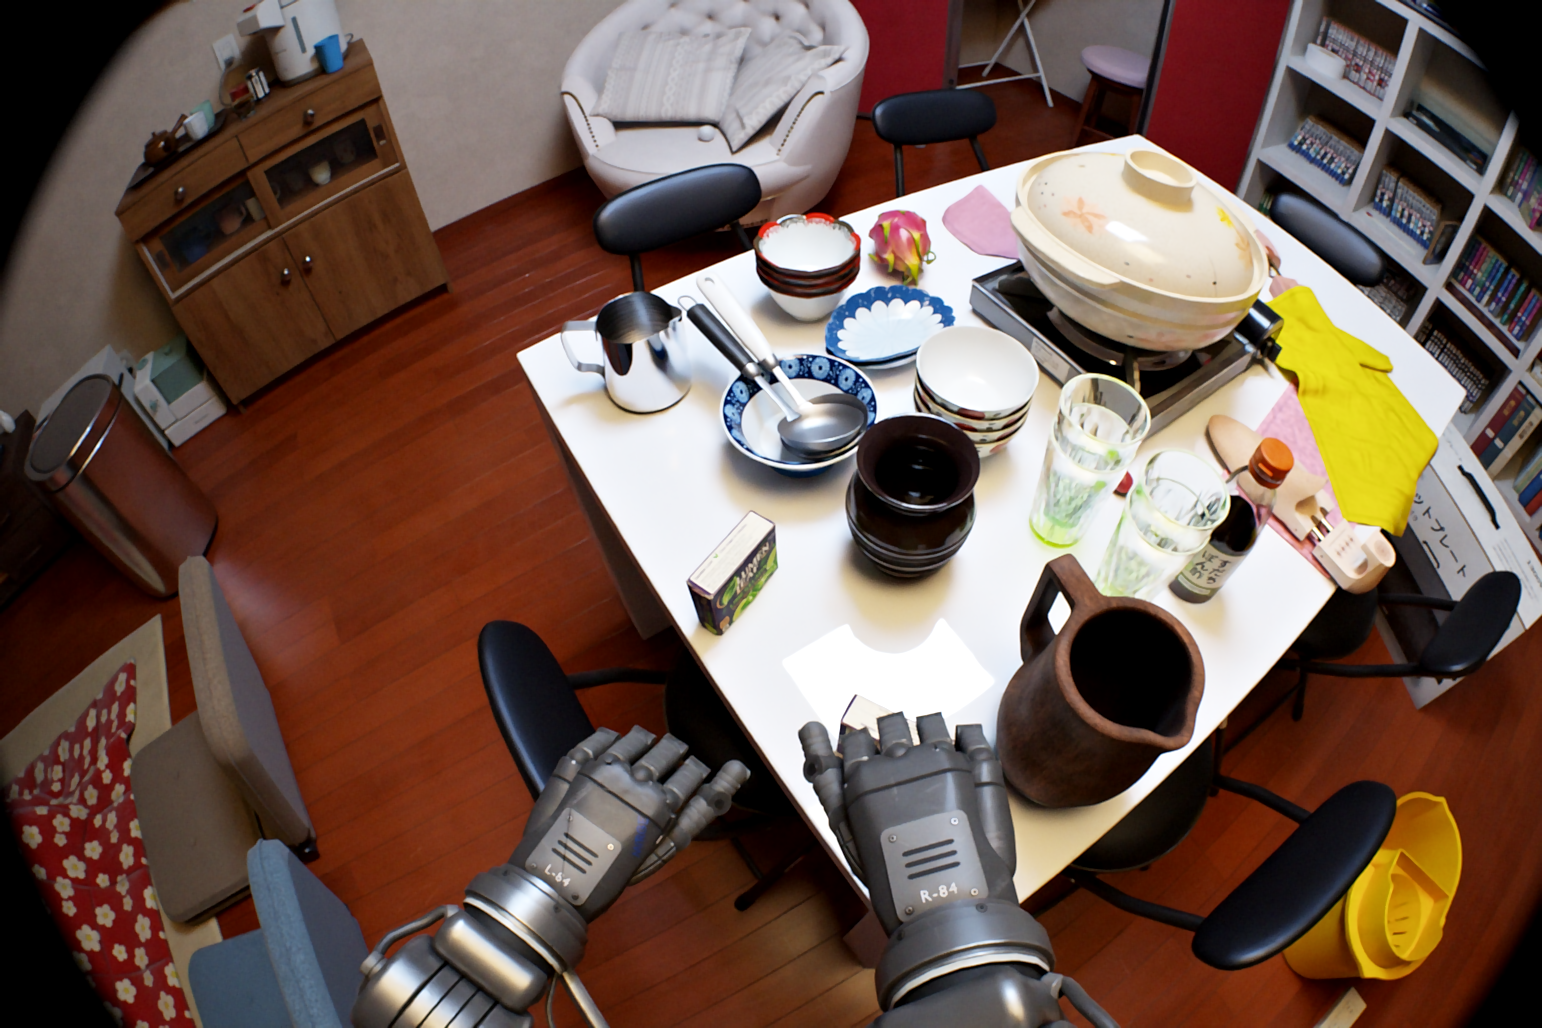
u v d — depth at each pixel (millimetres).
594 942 1102
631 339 811
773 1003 1046
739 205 1159
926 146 2458
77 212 1230
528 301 2007
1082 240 658
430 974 252
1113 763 439
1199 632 634
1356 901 821
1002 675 623
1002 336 696
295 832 1055
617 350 720
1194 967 1017
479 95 1930
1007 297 824
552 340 872
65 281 1333
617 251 1114
